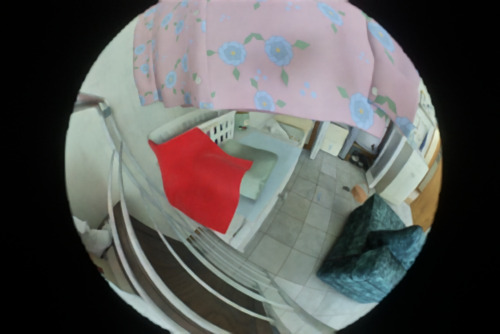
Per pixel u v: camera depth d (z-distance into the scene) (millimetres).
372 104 58
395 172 663
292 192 1081
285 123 894
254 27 60
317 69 63
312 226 811
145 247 145
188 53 89
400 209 645
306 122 924
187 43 79
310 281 455
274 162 317
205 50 82
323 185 1141
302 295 372
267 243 726
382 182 914
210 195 236
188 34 65
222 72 107
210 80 112
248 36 71
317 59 56
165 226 439
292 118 966
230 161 281
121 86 107
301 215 895
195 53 84
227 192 230
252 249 690
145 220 321
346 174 1268
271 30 57
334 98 76
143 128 240
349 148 1332
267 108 127
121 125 165
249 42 77
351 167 1379
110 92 82
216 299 146
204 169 247
